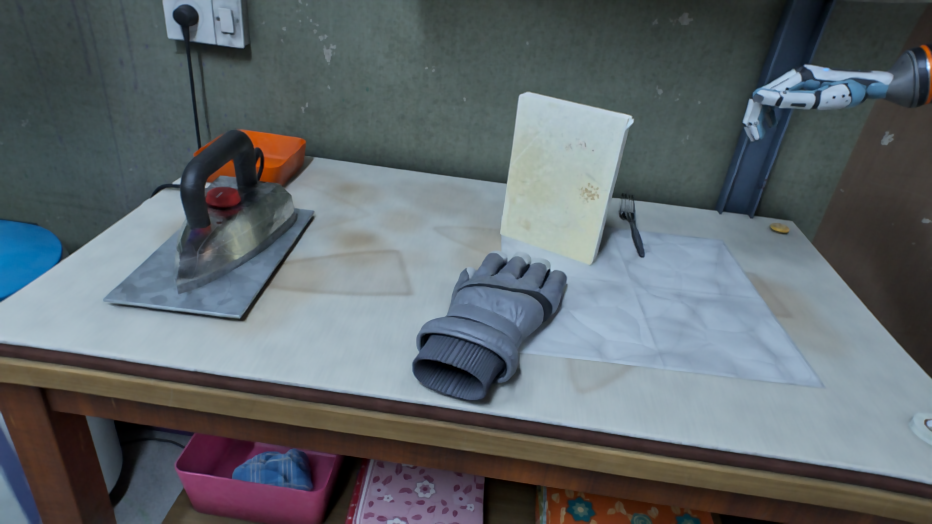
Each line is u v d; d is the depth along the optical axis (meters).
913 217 1.069
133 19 1.036
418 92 1.047
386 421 0.589
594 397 0.614
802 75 0.665
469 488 1.054
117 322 0.639
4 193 1.237
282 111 1.089
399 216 0.932
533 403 0.596
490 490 1.181
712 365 0.681
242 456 1.187
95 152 1.169
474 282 0.697
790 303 0.822
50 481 0.720
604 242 0.925
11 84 1.119
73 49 1.073
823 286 0.874
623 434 0.579
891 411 0.644
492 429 0.588
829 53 0.952
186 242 0.675
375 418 0.589
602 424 0.582
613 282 0.821
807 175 1.050
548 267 0.794
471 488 1.055
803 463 0.576
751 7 0.931
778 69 0.967
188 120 1.117
